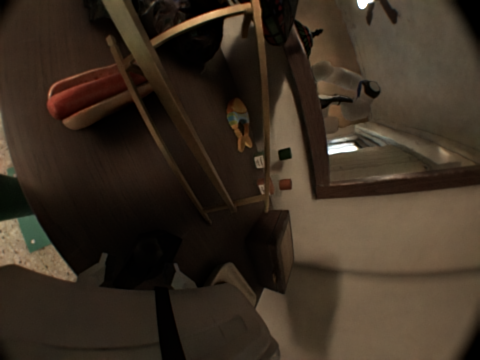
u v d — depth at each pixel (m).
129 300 0.053
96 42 0.071
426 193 0.130
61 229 0.061
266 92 0.098
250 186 0.327
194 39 0.133
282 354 0.251
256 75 0.286
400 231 0.202
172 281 0.112
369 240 0.279
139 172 0.129
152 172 0.141
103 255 0.075
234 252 0.254
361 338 0.172
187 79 0.188
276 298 0.440
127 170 0.118
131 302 0.052
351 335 0.197
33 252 0.217
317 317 0.305
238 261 0.263
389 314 0.165
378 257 0.271
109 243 0.095
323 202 0.339
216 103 0.246
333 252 0.385
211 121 0.231
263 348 0.057
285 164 0.364
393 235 0.220
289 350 0.254
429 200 0.126
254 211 0.335
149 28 0.123
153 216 0.138
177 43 0.133
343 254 0.360
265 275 0.294
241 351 0.051
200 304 0.080
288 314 0.363
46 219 0.050
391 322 0.144
